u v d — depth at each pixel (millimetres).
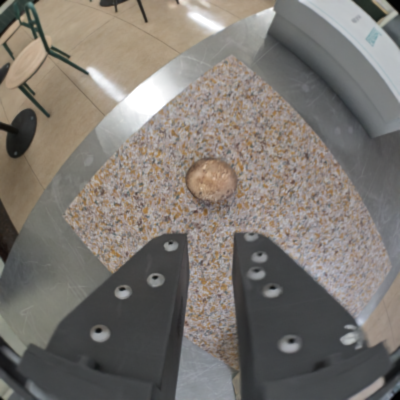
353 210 231
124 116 229
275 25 201
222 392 237
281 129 229
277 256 77
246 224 230
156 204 229
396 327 1232
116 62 1160
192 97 227
